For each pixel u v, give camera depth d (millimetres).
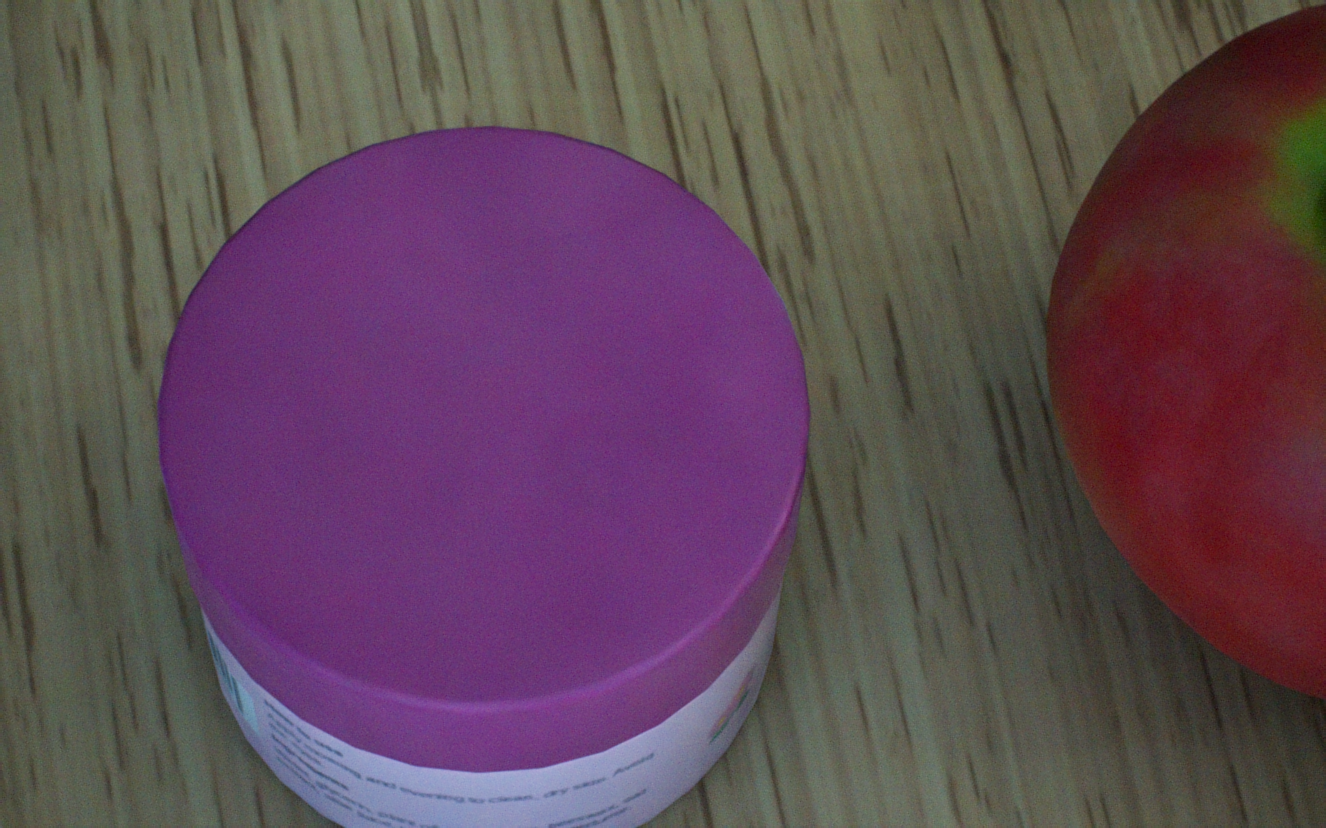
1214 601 335
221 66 399
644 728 331
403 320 332
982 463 380
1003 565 375
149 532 374
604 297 333
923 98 399
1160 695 369
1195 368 324
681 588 321
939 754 366
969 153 396
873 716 367
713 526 324
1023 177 395
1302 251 324
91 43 400
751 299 334
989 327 387
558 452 326
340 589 320
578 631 319
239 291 333
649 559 322
